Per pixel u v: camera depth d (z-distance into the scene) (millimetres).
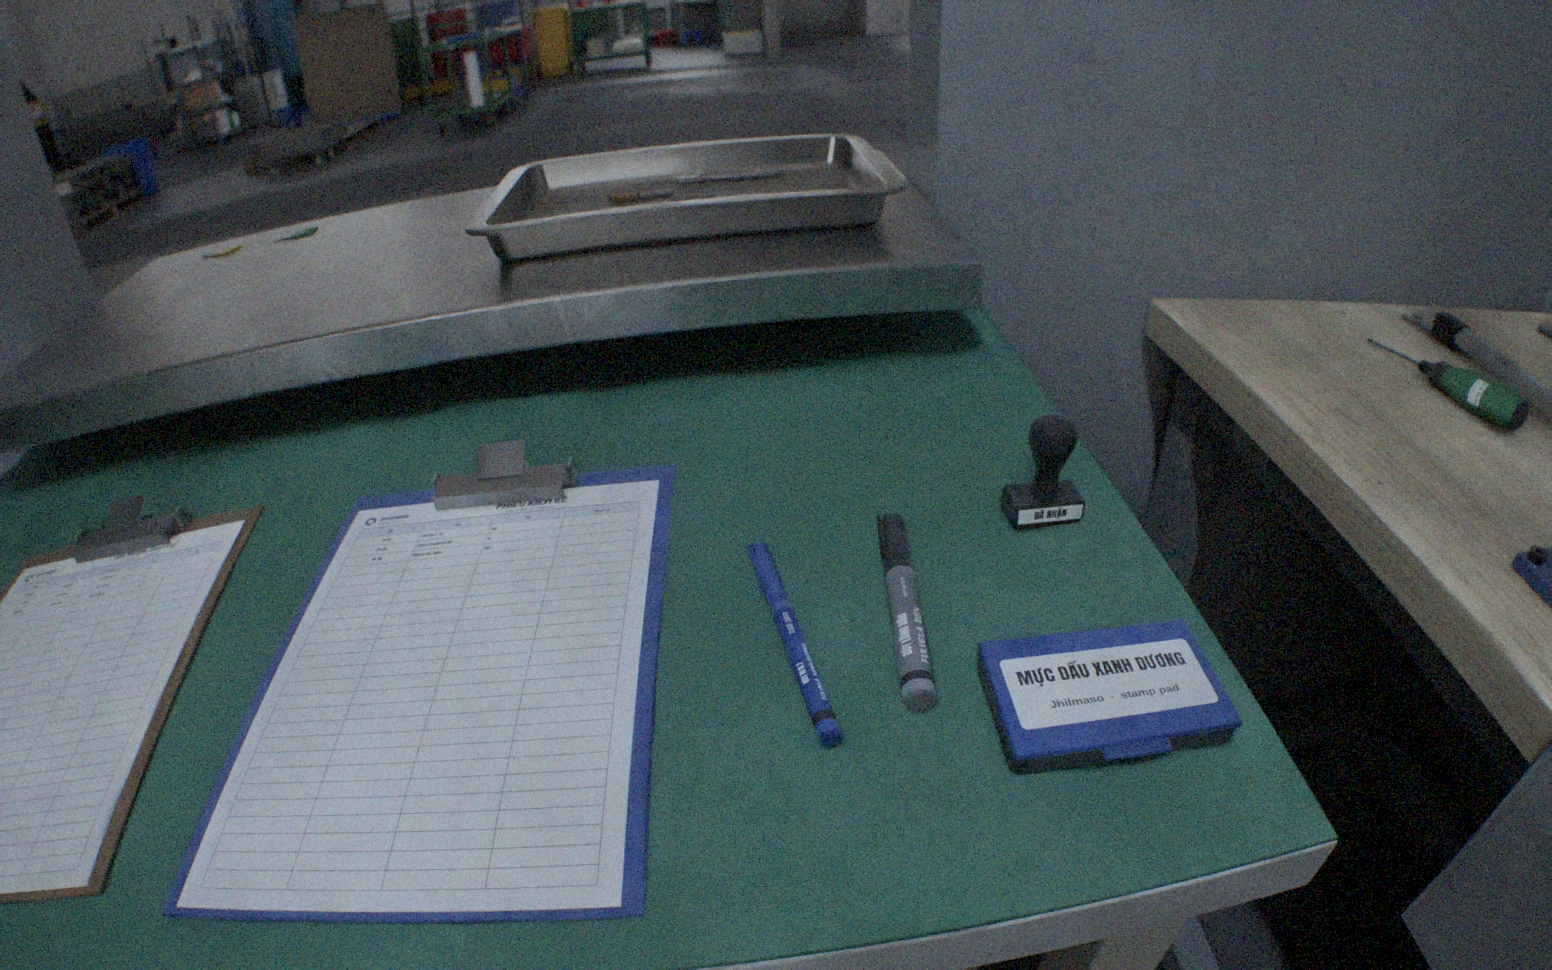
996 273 778
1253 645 1216
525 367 678
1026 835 342
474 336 568
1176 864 328
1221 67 669
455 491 512
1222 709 371
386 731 374
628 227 626
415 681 399
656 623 435
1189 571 942
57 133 8558
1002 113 677
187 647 415
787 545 489
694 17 12592
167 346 555
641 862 327
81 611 437
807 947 304
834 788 361
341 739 368
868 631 435
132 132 10378
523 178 744
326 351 547
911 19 703
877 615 444
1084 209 747
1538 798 390
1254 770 363
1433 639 478
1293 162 739
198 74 8100
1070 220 753
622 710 388
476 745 369
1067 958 479
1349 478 552
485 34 6366
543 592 452
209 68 8456
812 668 401
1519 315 858
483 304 559
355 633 425
